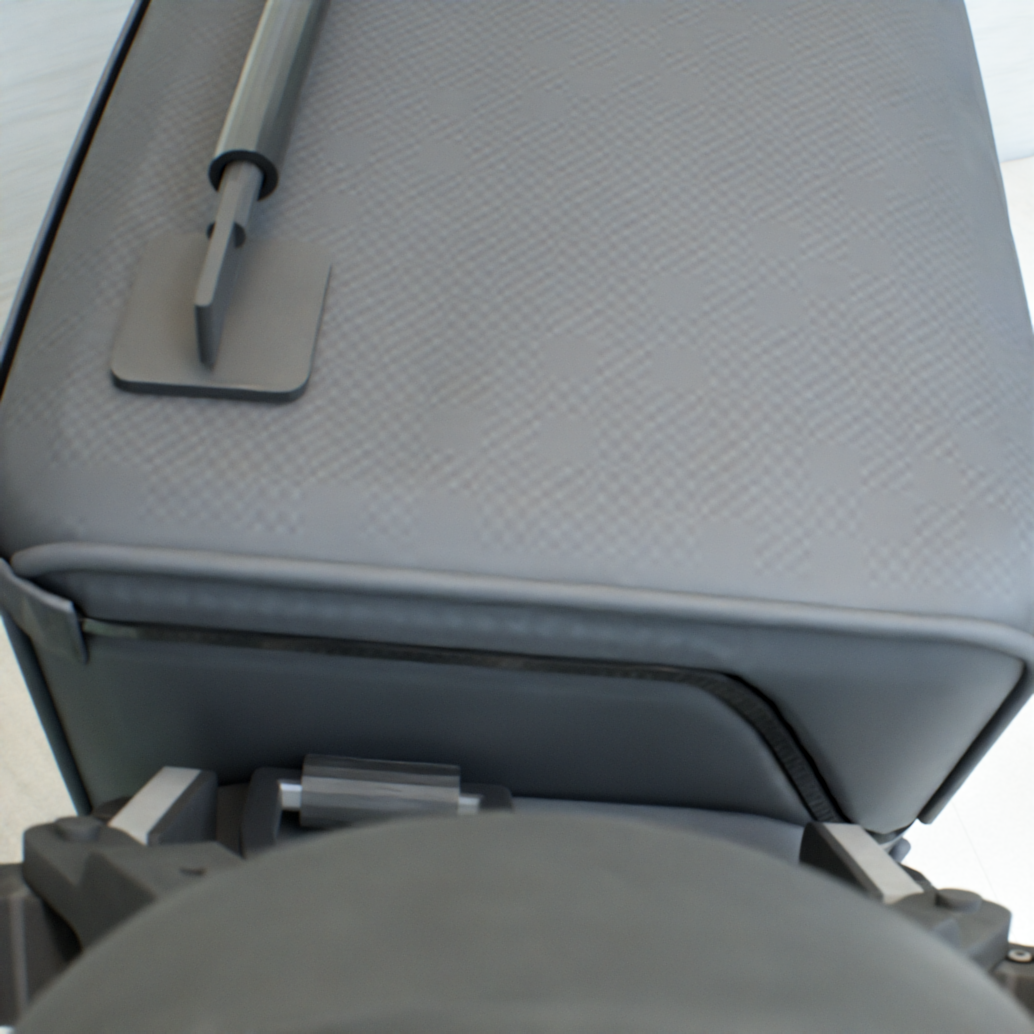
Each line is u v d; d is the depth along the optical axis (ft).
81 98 1.343
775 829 0.698
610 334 0.594
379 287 0.584
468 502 0.547
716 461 0.584
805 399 0.605
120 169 0.584
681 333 0.602
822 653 0.588
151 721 0.593
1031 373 0.668
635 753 0.642
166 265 0.553
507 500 0.552
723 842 0.253
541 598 0.544
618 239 0.619
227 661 0.556
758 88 0.684
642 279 0.611
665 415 0.585
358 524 0.535
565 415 0.573
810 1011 0.175
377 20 0.663
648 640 0.571
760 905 0.218
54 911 0.449
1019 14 2.197
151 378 0.526
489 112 0.646
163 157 0.589
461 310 0.586
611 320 0.597
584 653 0.570
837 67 0.707
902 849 0.799
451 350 0.576
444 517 0.544
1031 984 0.518
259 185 0.548
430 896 0.199
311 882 0.212
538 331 0.587
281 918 0.196
